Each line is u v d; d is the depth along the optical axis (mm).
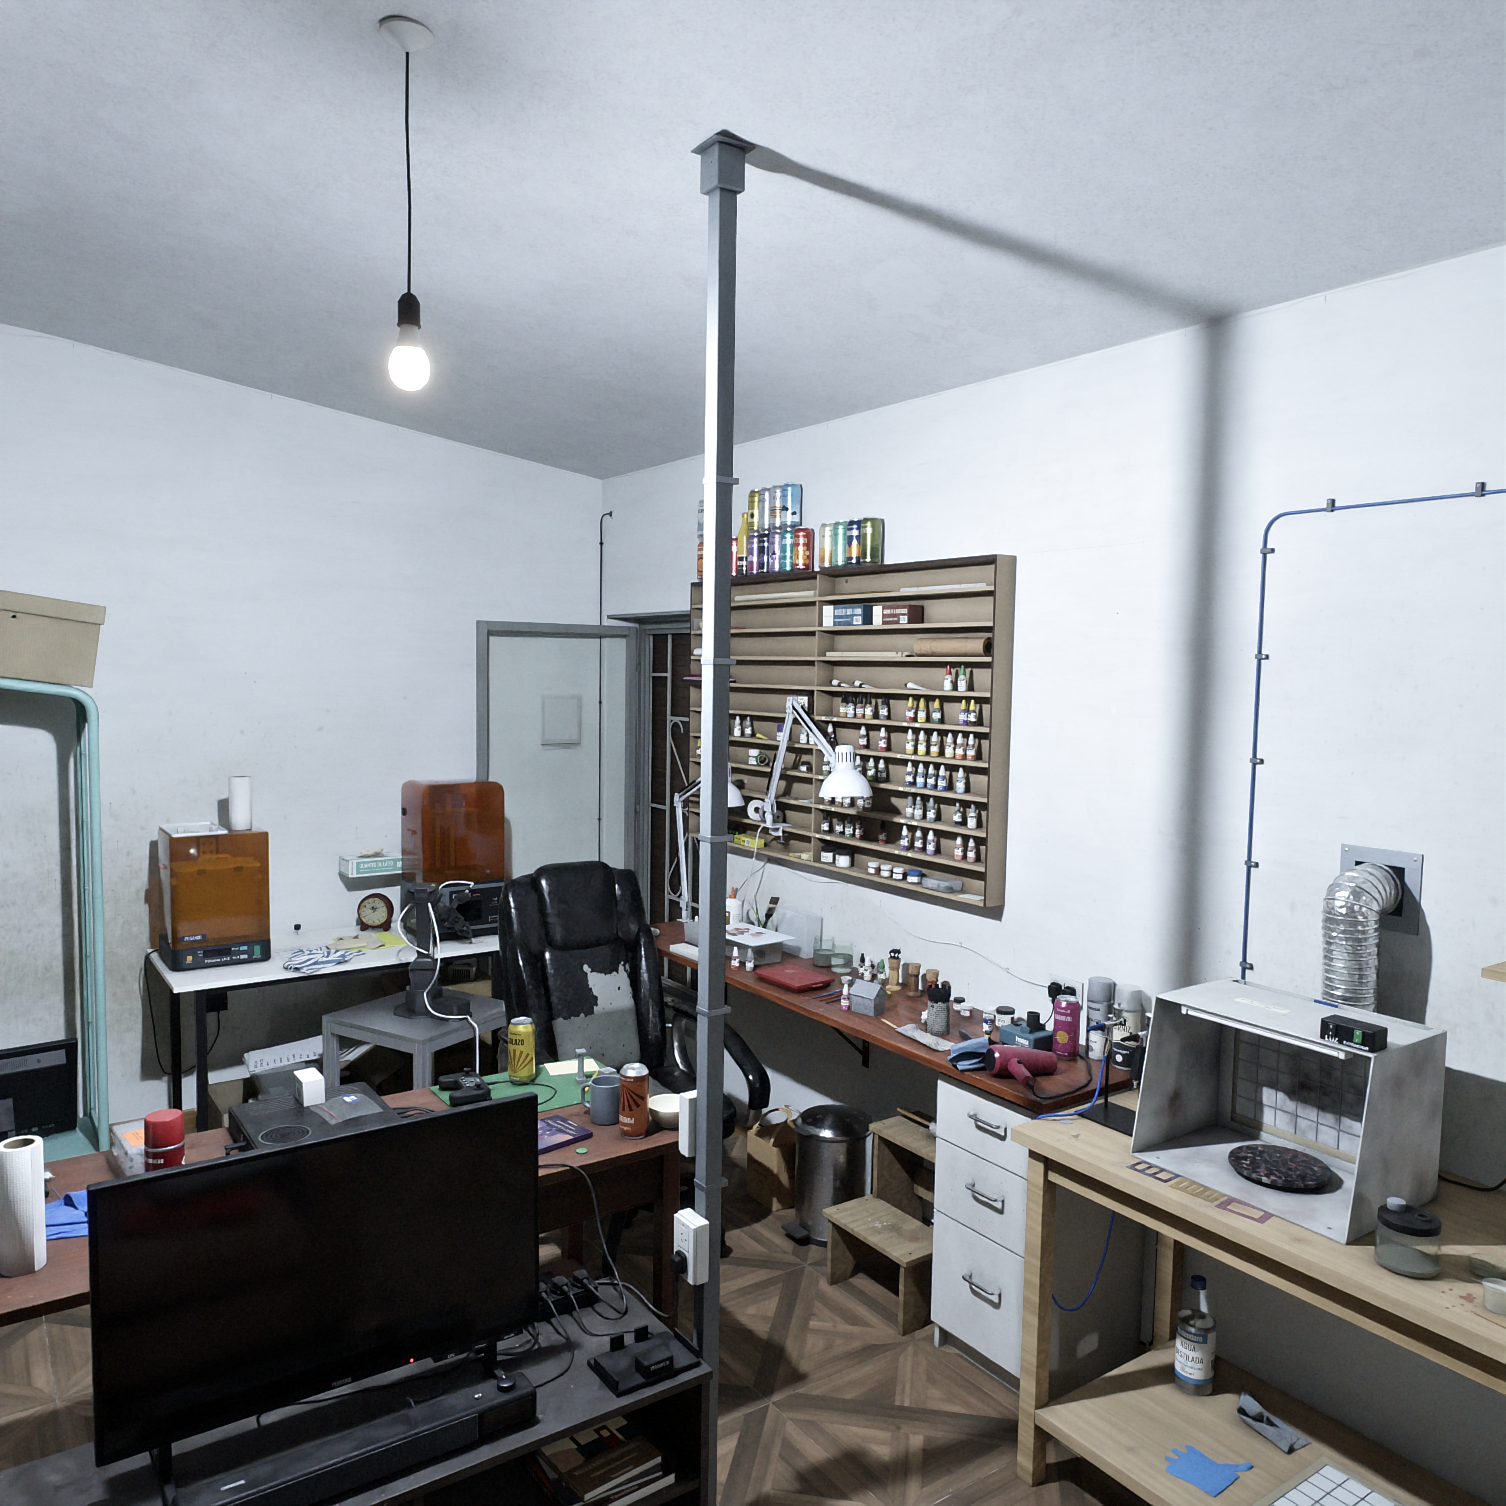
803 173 2292
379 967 4220
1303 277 2477
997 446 3320
